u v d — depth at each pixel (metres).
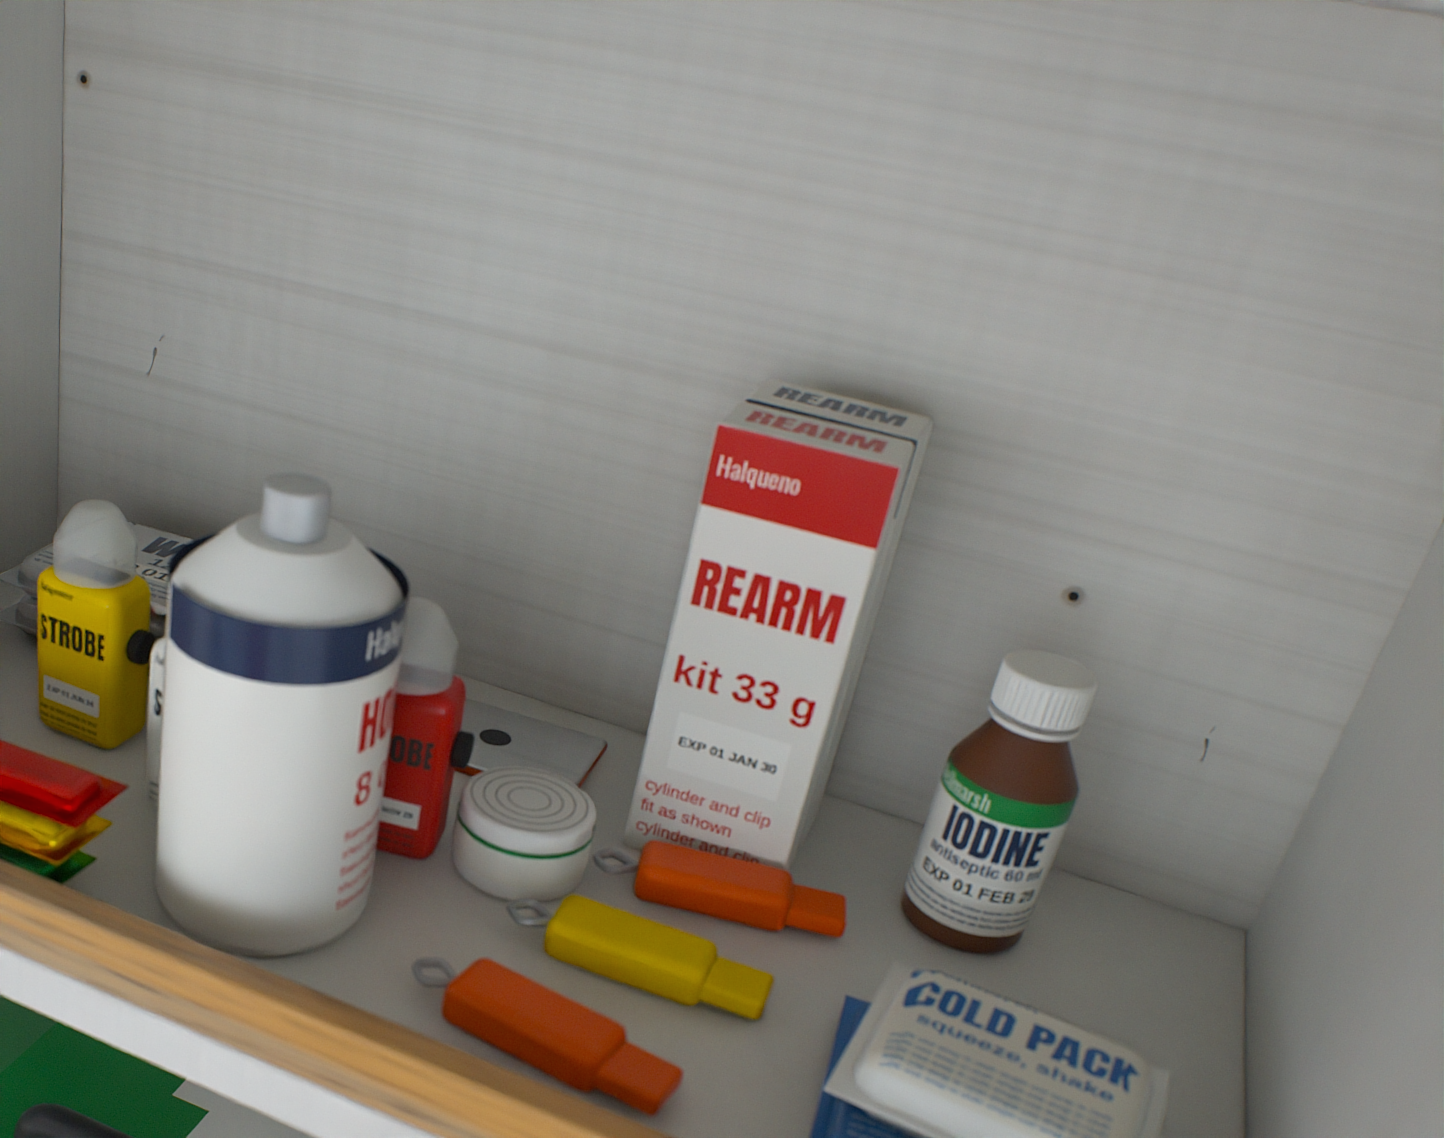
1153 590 0.501
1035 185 0.468
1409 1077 0.322
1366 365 0.448
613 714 0.609
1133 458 0.487
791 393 0.494
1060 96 0.455
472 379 0.577
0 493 0.649
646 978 0.458
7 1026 0.663
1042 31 0.450
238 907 0.443
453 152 0.545
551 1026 0.421
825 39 0.477
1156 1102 0.414
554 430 0.571
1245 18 0.427
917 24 0.464
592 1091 0.421
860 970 0.485
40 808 0.450
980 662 0.536
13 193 0.596
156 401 0.644
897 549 0.533
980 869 0.482
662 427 0.552
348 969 0.456
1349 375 0.451
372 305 0.583
